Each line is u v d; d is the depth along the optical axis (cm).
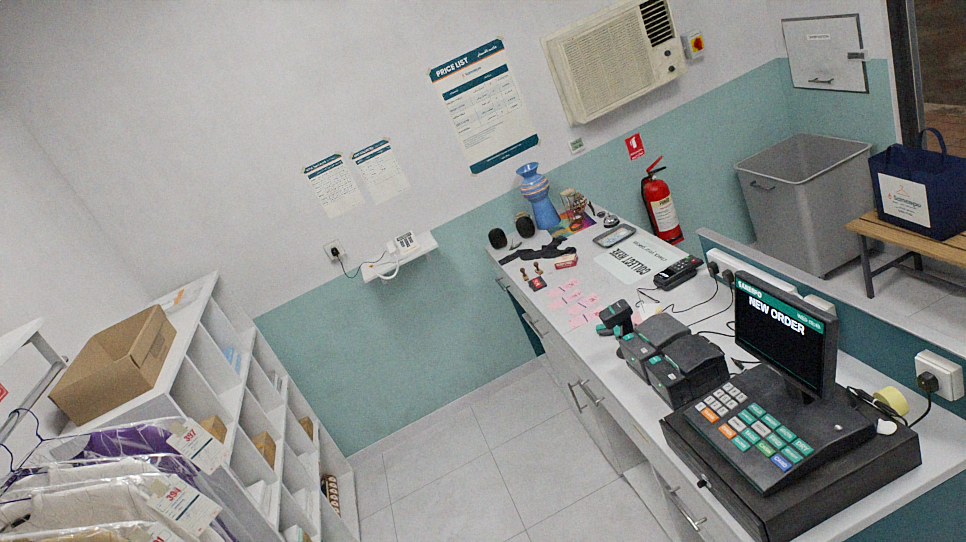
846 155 337.1
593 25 308.0
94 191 287.9
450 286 350.8
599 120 341.3
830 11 305.9
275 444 268.5
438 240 339.9
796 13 327.2
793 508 130.1
